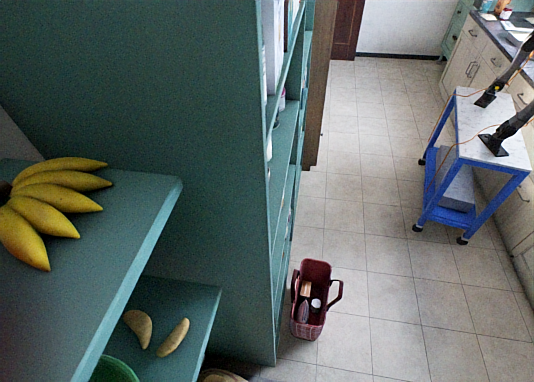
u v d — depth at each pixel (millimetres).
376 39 3879
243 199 478
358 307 1773
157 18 285
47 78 361
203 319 594
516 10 2768
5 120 421
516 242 1857
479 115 1804
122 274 288
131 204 348
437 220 1956
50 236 320
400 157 2666
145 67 327
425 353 1598
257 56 297
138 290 638
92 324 257
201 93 341
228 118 361
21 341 249
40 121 420
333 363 1576
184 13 277
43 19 305
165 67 323
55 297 274
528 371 1531
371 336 1662
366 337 1659
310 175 2536
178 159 432
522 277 1841
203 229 570
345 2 3486
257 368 1569
